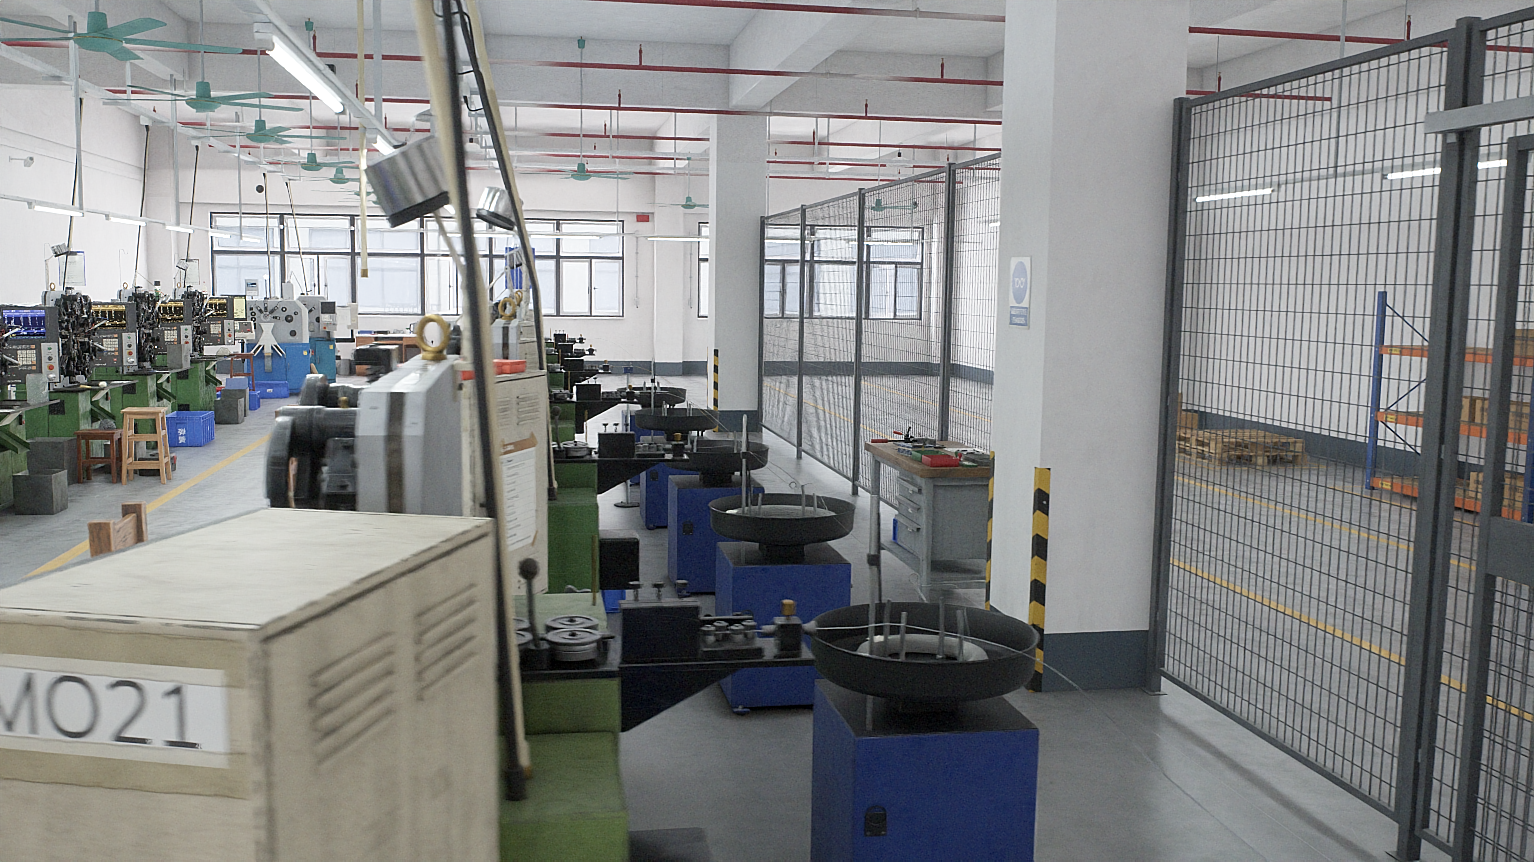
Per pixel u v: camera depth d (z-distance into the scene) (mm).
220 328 16333
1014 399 5903
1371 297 13085
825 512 5669
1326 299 13834
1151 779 4721
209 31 14169
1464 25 3764
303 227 23983
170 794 905
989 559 6224
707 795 4522
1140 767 4840
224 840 901
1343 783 4375
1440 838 3916
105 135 20703
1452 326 3843
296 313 19650
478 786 1285
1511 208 3496
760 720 5312
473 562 1254
